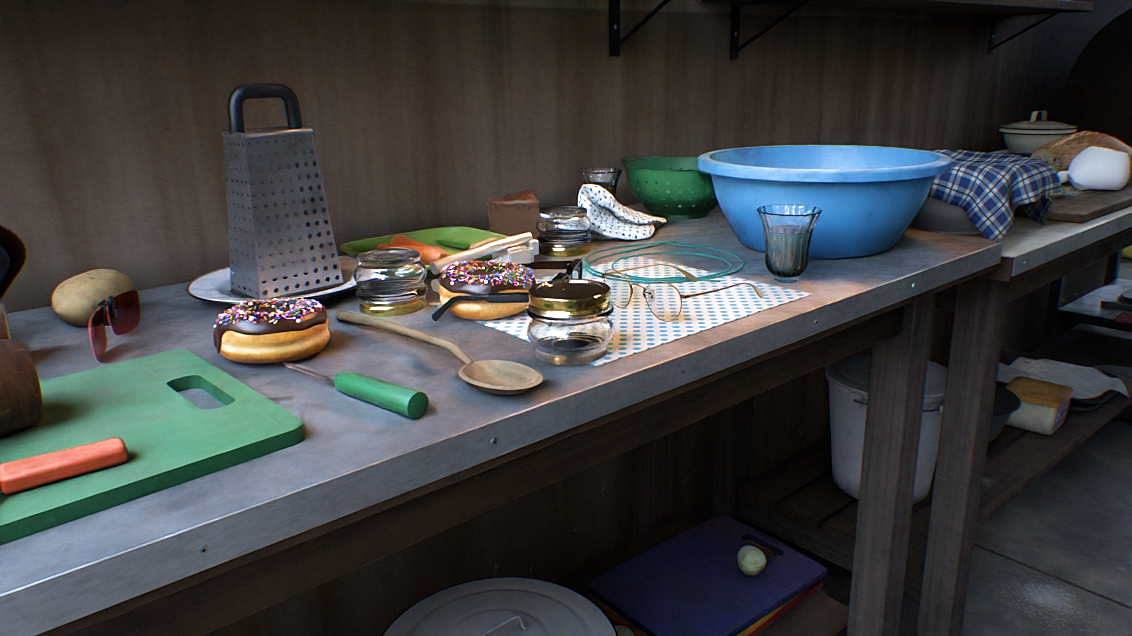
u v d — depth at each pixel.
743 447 1.827
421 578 1.433
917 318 1.150
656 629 1.310
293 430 0.580
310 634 1.308
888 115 2.127
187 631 0.561
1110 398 2.230
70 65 0.940
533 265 0.955
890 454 1.217
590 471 1.661
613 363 0.727
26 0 0.901
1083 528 1.982
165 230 1.043
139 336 0.838
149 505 0.506
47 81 0.929
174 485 0.529
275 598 0.599
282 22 1.084
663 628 1.312
